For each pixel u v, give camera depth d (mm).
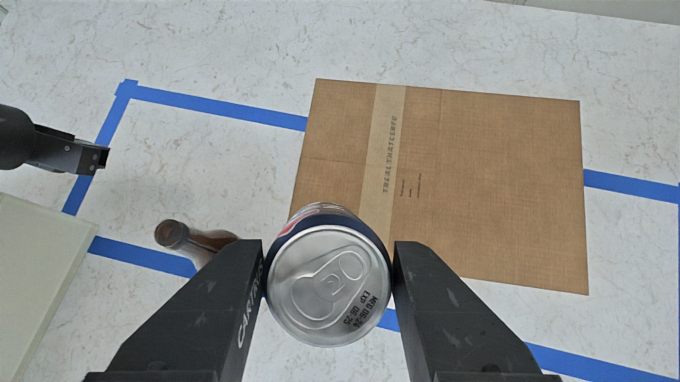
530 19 632
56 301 532
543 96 585
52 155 318
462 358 112
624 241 507
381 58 630
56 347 521
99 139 623
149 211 575
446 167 556
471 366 110
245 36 667
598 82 585
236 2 694
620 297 485
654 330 470
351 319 156
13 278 427
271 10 682
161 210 574
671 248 499
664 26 607
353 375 481
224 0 698
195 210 570
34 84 670
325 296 155
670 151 541
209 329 120
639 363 460
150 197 582
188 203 574
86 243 556
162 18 696
